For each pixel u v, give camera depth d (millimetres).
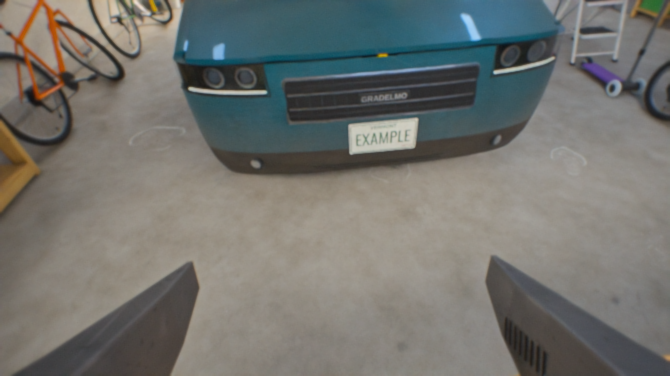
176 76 3328
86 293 1569
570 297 1475
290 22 1501
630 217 1801
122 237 1812
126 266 1672
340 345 1353
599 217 1807
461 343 1344
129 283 1600
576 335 69
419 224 1810
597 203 1883
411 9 1547
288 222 1852
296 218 1872
